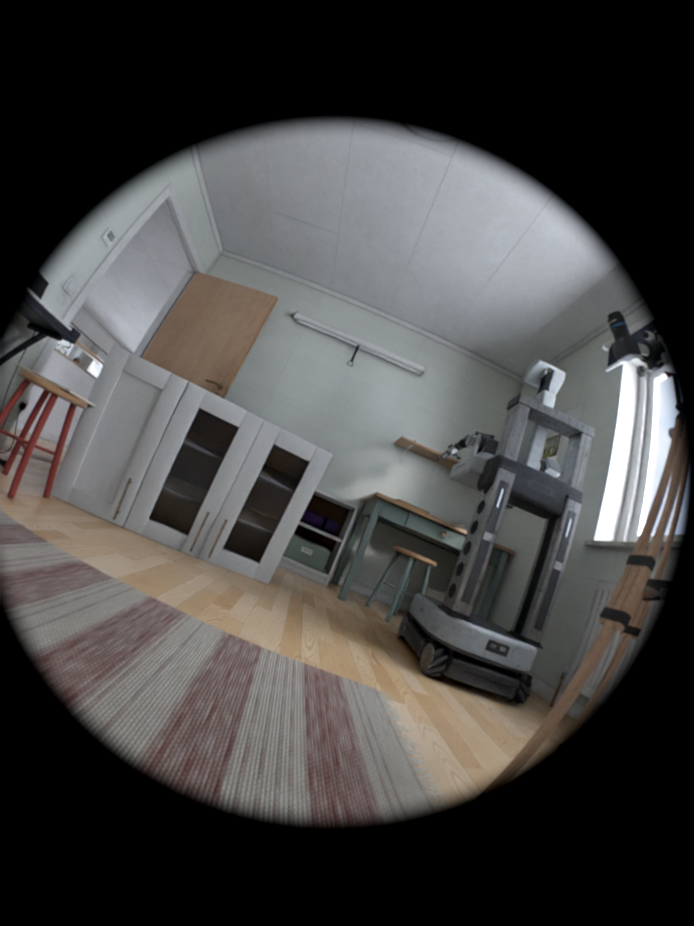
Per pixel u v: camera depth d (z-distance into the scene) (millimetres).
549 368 1592
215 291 2659
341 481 2655
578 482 1315
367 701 772
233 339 2572
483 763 623
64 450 2967
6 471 1166
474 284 2217
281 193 2076
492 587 2059
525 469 1317
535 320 2264
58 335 1332
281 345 2796
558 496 1297
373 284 2648
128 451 1364
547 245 1671
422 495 2696
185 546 1478
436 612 1266
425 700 918
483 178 1462
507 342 2621
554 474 1543
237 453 1474
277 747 478
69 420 1225
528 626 1195
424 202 1773
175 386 1368
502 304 2273
